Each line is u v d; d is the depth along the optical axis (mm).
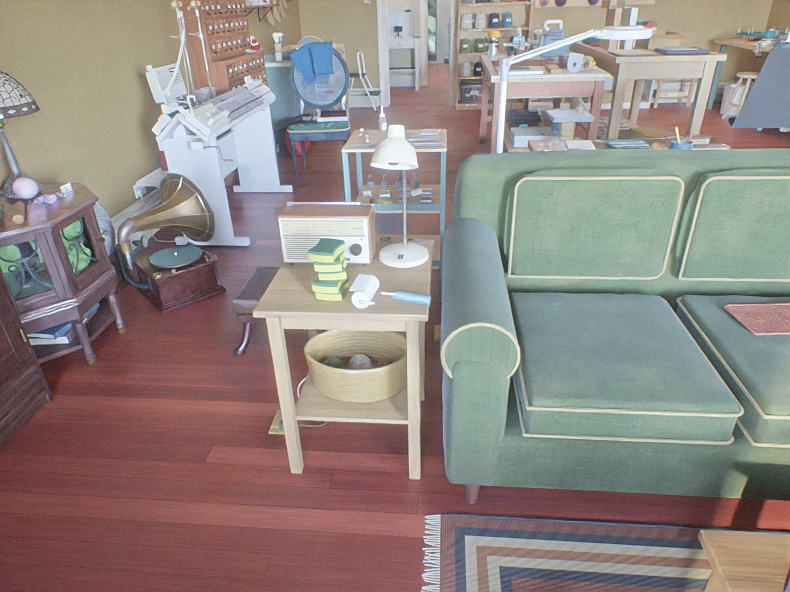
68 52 2719
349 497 1611
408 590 1353
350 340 1811
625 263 1728
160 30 3586
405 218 1623
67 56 2713
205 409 1980
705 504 1552
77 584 1394
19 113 2026
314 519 1547
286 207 1607
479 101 6979
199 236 2828
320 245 1413
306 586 1371
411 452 1610
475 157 1764
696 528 1475
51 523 1561
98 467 1746
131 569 1426
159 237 3461
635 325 1574
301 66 4376
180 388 2093
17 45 2396
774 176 1578
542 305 1689
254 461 1749
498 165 1727
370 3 6799
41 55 2539
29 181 2103
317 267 1398
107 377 2169
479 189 1751
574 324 1589
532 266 1776
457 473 1437
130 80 3256
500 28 6534
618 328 1564
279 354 1480
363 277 1435
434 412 1929
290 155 5199
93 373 2196
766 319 1565
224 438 1845
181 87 3272
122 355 2303
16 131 2399
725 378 1436
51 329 2191
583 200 1640
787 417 1262
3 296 1810
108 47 3039
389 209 2398
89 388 2110
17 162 2181
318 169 4740
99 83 2966
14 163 2167
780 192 1587
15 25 2383
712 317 1613
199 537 1506
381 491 1627
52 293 2033
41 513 1593
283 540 1489
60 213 1999
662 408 1292
